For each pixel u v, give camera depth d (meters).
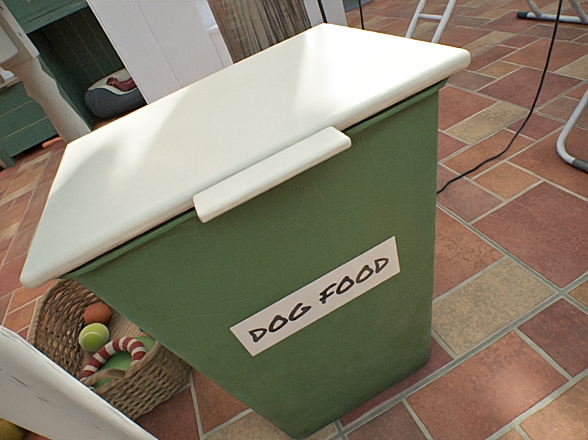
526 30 1.432
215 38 1.330
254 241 0.296
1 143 2.272
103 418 0.395
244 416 0.630
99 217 0.252
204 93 0.393
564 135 0.831
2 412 0.313
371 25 2.136
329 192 0.299
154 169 0.283
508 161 0.899
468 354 0.590
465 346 0.599
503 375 0.547
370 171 0.304
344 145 0.233
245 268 0.309
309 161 0.230
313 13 1.285
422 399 0.560
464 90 1.229
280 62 0.390
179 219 0.248
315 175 0.283
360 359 0.487
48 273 0.229
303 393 0.477
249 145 0.261
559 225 0.713
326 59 0.349
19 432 0.726
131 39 1.594
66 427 0.357
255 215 0.282
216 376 0.383
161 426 0.663
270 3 0.521
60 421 0.351
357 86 0.278
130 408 0.657
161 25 1.433
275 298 0.346
